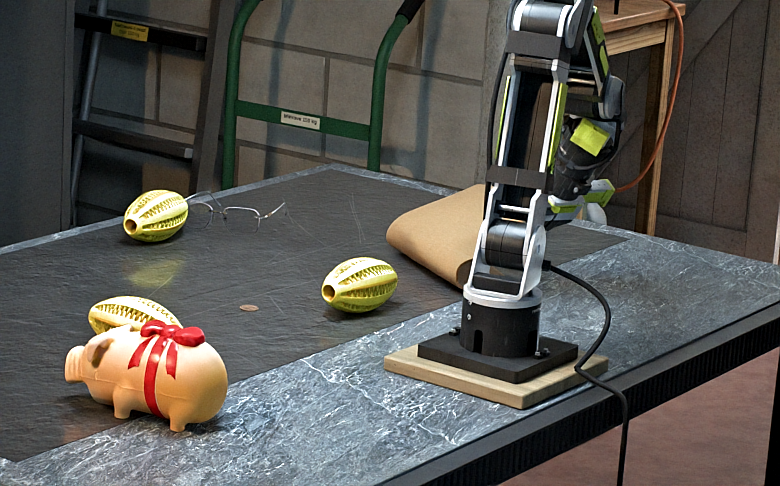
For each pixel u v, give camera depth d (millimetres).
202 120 4677
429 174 4566
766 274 3184
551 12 2643
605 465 4995
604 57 2815
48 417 2445
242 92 4801
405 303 2937
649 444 5143
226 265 3056
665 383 2757
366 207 3405
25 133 4309
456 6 4455
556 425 2553
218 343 2728
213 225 3250
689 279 3134
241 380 2603
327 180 3553
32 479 2271
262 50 4750
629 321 2924
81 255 3059
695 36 6422
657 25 6057
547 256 3201
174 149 4689
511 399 2569
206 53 4669
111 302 2654
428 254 3049
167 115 4931
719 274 3169
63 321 2774
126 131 4815
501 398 2577
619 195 6669
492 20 4427
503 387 2583
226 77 4476
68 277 2955
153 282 2958
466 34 4454
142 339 2439
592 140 2891
